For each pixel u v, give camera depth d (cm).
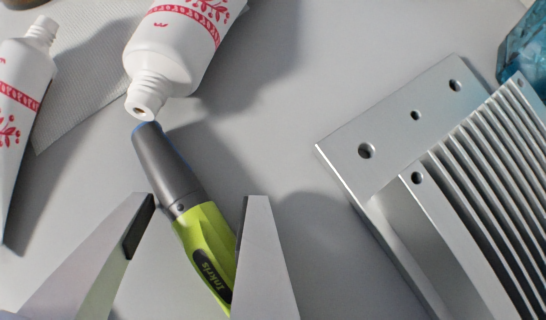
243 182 15.5
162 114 16.4
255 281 9.6
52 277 8.9
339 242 14.9
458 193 11.6
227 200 15.3
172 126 16.2
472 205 12.0
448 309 13.2
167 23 13.8
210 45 15.1
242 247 11.0
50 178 15.1
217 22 15.2
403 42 18.3
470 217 11.5
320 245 14.8
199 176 15.5
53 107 16.2
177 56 13.6
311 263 14.6
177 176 13.7
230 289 11.8
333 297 14.1
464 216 11.8
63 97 16.4
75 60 17.1
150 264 14.2
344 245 14.8
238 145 16.0
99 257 10.1
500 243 11.4
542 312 10.3
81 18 18.0
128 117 16.3
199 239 12.2
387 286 14.3
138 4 18.4
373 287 14.3
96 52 17.3
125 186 15.2
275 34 18.0
